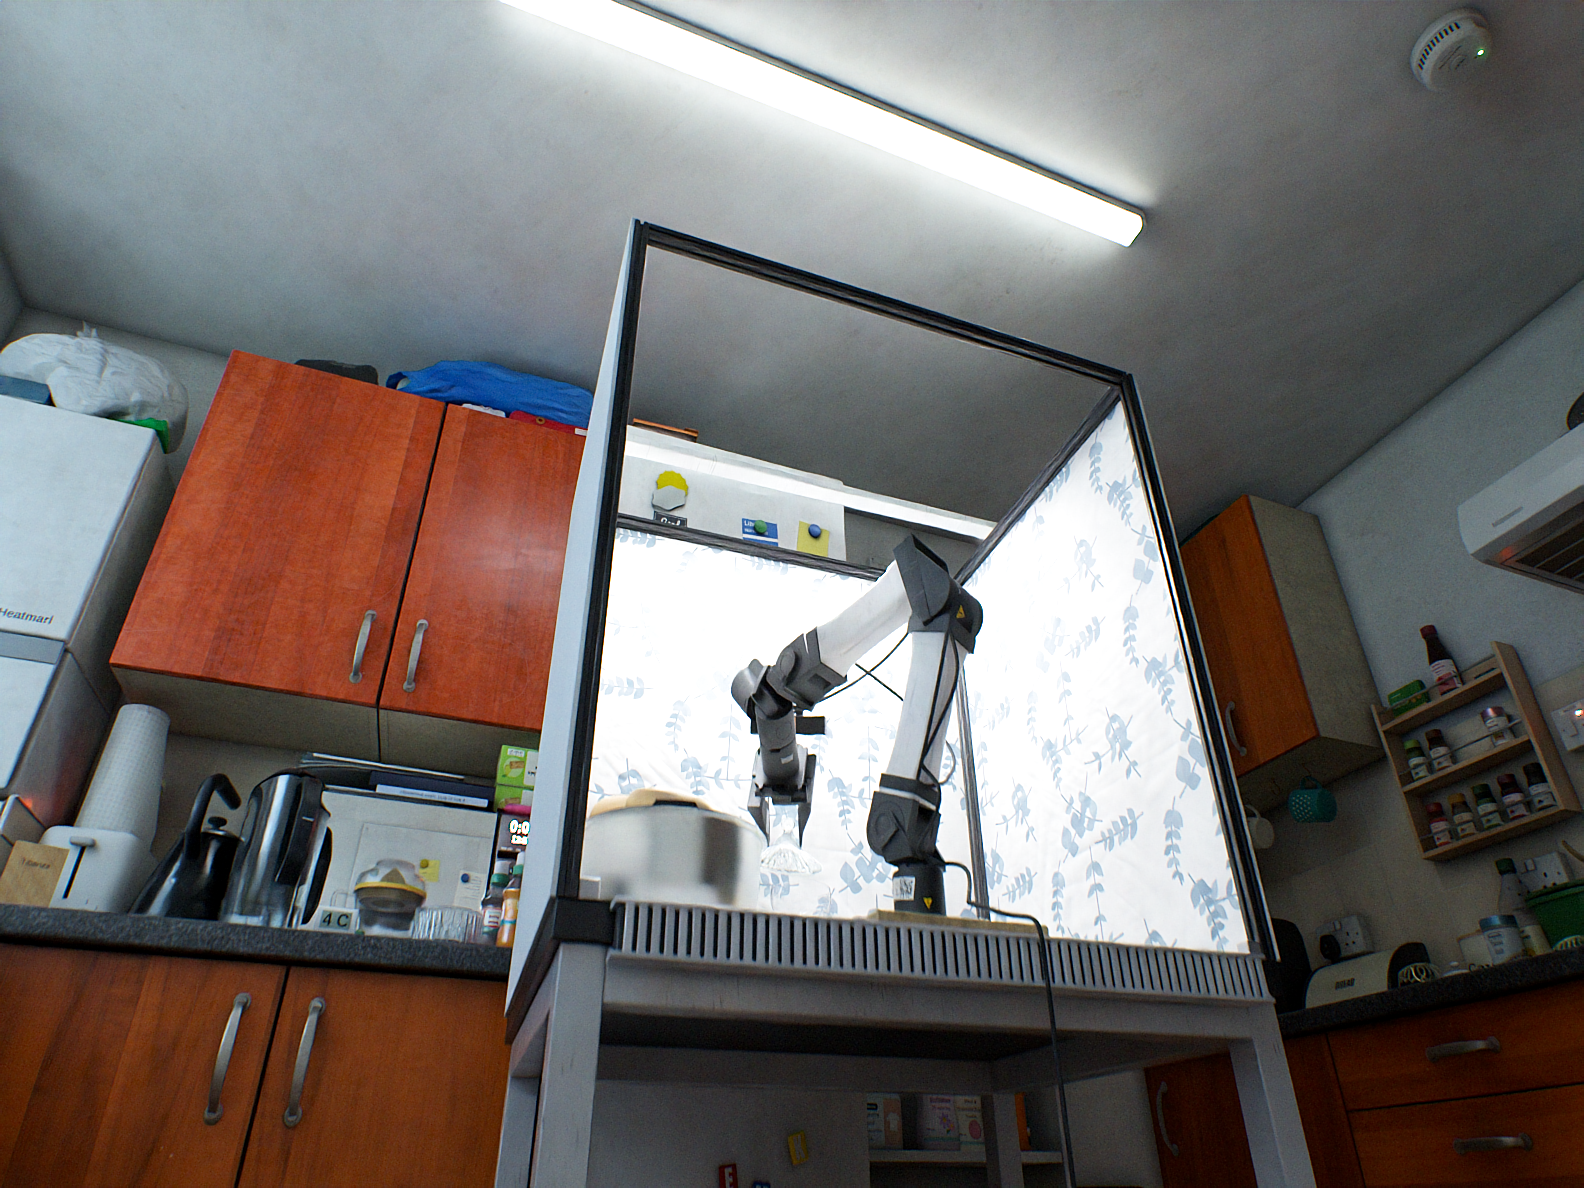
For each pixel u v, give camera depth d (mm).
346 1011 1362
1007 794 1648
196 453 1934
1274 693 2546
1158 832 1258
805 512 2058
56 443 1816
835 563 1895
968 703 1841
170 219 2073
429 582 1997
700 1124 1411
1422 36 1752
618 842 1031
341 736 1961
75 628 1691
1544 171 1988
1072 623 1534
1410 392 2538
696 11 1721
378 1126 1313
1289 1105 969
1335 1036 1938
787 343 2390
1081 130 1915
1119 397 1490
